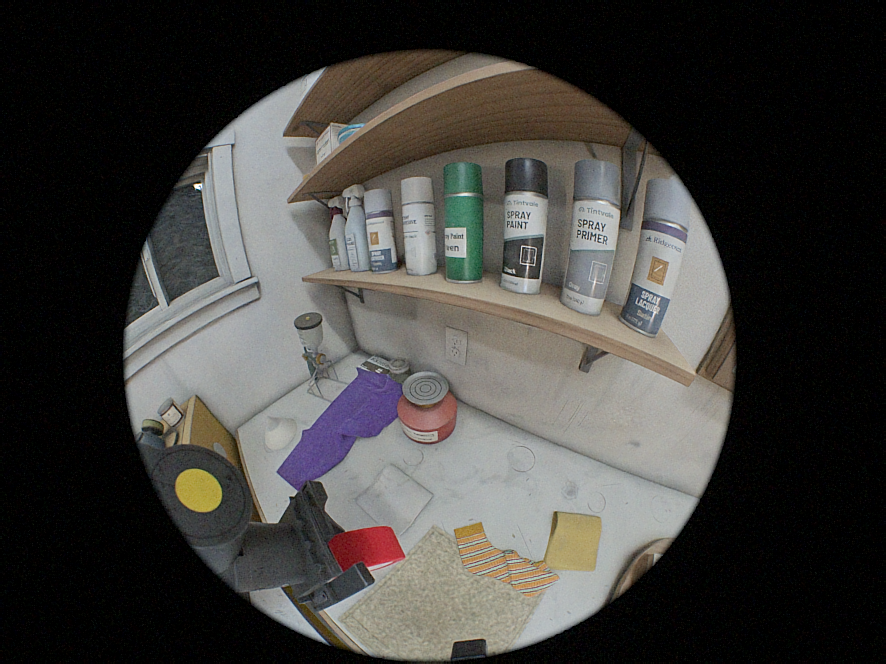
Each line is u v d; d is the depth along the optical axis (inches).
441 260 18.25
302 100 6.53
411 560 10.94
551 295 10.32
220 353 17.89
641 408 11.06
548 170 8.33
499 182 10.97
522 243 8.70
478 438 21.81
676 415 8.35
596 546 8.53
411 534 13.15
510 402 21.56
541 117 4.61
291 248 22.19
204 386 16.29
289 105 8.76
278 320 24.63
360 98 8.82
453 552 11.46
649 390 10.11
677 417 8.29
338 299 32.48
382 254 15.64
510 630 4.59
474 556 10.84
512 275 10.03
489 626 5.27
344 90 6.95
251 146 9.51
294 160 15.33
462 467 18.90
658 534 6.03
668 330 7.62
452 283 12.19
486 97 4.00
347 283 16.46
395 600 7.70
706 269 3.78
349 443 21.12
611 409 13.41
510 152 8.94
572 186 8.04
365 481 17.67
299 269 24.62
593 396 14.37
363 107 10.55
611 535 8.83
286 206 18.50
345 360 36.49
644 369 10.04
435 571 10.05
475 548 11.47
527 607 6.04
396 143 9.28
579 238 6.60
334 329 33.91
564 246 10.88
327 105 8.51
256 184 13.39
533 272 9.44
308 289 27.16
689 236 3.93
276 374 26.63
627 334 6.28
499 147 9.08
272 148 11.85
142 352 7.27
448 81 3.35
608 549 7.83
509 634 4.29
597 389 13.85
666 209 2.94
